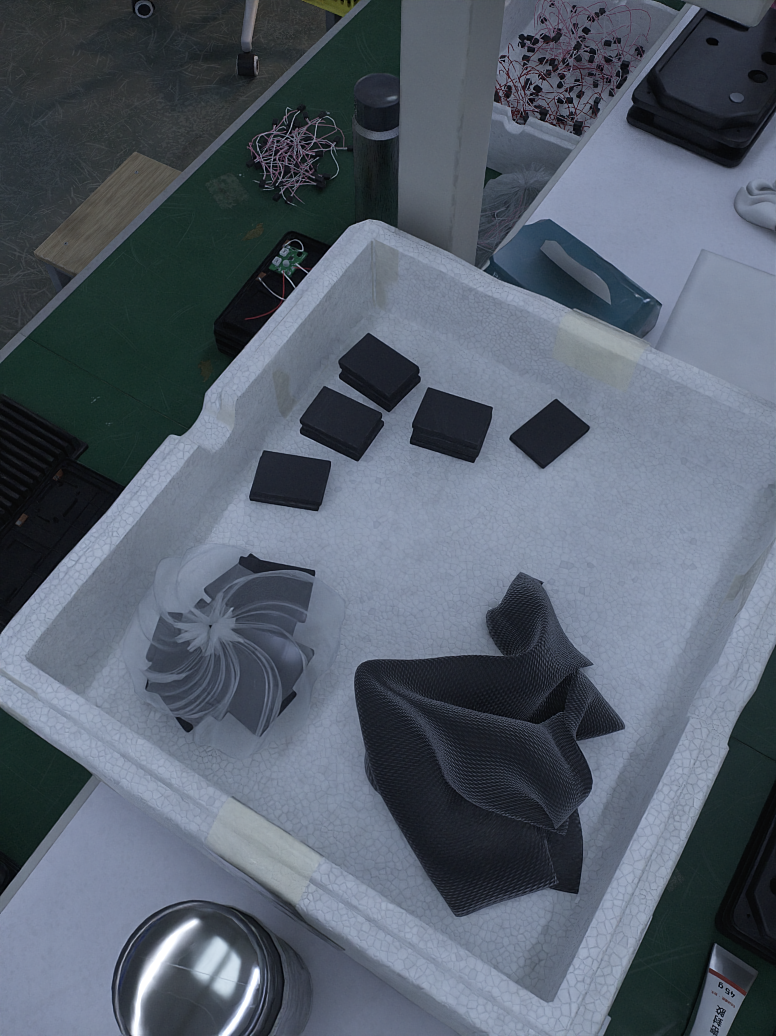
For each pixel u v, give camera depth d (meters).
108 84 2.595
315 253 1.262
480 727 0.420
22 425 1.163
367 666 0.443
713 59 0.916
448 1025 0.553
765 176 0.901
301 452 0.562
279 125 1.361
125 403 1.204
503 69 1.471
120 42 2.678
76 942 0.589
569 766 0.435
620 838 0.442
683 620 0.514
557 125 1.369
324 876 0.400
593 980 0.390
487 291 0.551
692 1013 0.877
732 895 0.908
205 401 0.529
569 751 0.442
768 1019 0.886
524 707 0.466
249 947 0.382
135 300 1.281
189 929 0.383
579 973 0.383
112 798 0.630
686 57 0.917
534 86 1.391
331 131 1.435
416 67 0.500
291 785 0.473
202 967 0.377
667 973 0.904
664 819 0.412
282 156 1.402
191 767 0.476
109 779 0.429
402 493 0.550
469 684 0.457
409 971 0.390
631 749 0.482
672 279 0.841
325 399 0.562
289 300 0.554
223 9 2.748
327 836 0.461
